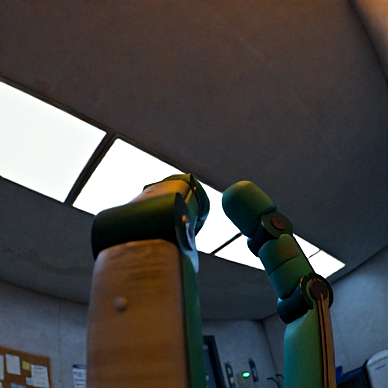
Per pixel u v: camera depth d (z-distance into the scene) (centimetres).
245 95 110.8
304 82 108.3
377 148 153.7
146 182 139.4
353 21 80.3
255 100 113.6
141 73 93.9
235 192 11.9
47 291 223.2
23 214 137.7
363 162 162.9
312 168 157.8
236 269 249.5
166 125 116.2
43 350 183.9
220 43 89.3
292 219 200.0
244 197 11.7
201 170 142.2
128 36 80.0
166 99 105.8
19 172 112.9
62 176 123.0
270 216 11.3
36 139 102.3
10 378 136.3
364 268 356.3
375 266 341.4
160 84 99.6
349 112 125.7
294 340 7.9
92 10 67.2
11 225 142.2
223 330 381.6
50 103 91.1
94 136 110.5
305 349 7.4
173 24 79.8
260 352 404.2
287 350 8.0
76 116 99.9
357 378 278.4
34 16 59.9
